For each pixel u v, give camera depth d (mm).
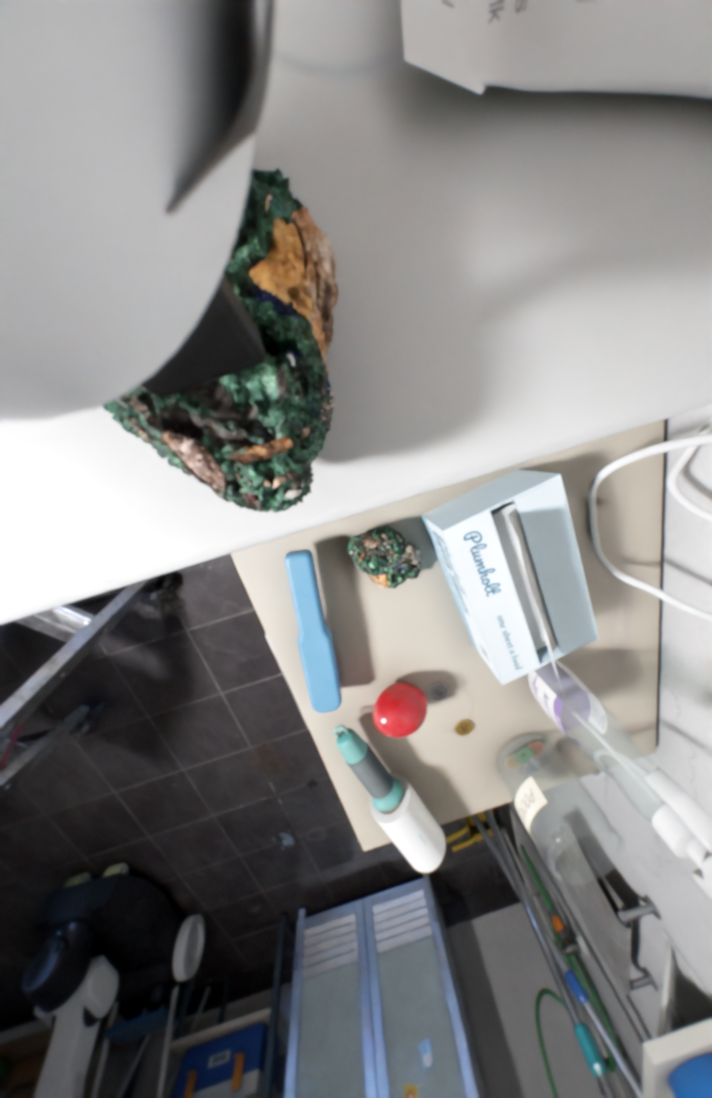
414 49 68
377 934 1517
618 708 417
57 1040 1188
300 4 71
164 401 57
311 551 281
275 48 72
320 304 66
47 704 1187
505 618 279
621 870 676
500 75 73
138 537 100
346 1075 1204
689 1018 592
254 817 1479
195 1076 1322
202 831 1466
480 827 1242
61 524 97
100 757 1283
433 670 364
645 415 109
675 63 74
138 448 93
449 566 287
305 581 275
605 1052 1079
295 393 63
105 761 1291
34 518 95
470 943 1699
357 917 1589
